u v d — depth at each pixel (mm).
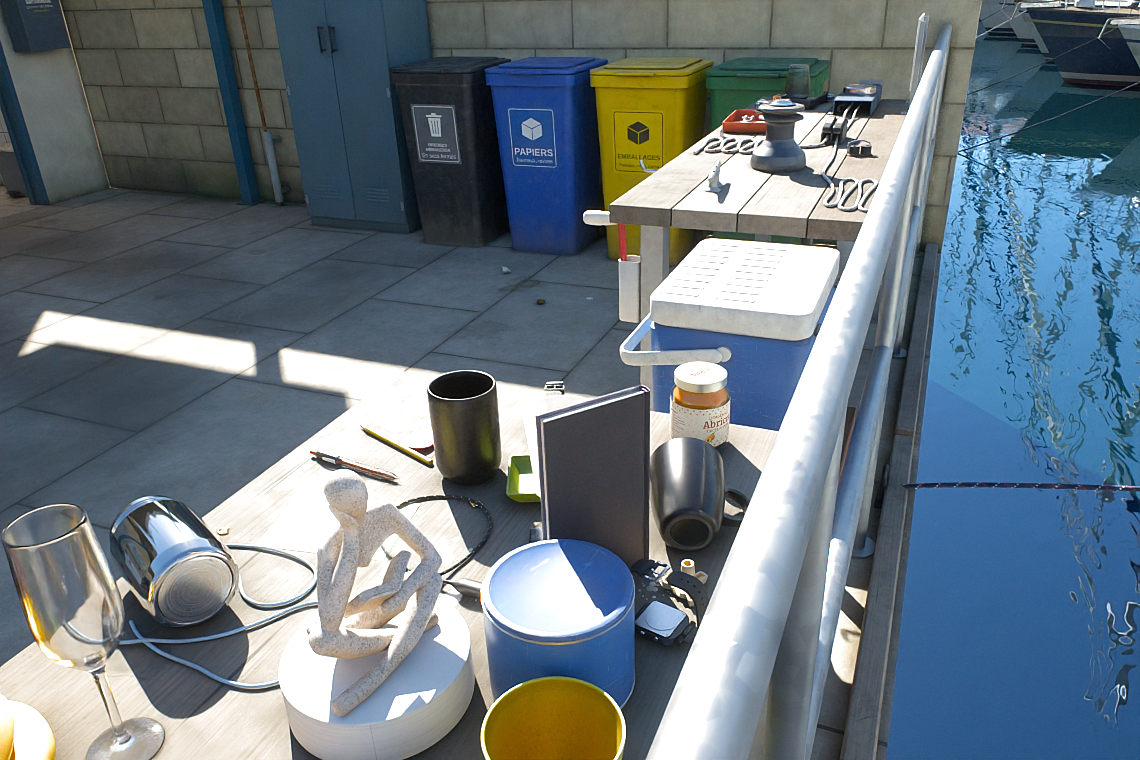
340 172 4950
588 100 4277
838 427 639
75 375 3342
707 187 2132
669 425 1130
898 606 2001
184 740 691
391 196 4883
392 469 1055
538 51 4661
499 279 4187
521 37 4665
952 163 4103
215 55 5351
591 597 683
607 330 3559
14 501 2543
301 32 4664
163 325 3791
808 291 1543
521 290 4034
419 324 3694
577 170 4308
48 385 3268
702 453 908
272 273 4396
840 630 1937
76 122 6044
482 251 4608
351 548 638
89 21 5779
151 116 5917
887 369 1855
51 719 716
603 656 662
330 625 636
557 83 4049
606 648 661
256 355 3455
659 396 1619
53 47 5648
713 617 441
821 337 759
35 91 5742
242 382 3231
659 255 2184
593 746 639
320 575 644
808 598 763
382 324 3709
